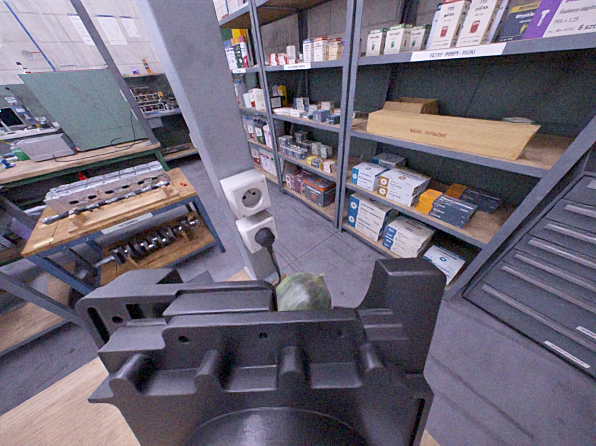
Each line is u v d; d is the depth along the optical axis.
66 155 1.504
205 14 0.218
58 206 1.203
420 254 1.481
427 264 0.066
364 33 1.407
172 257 1.504
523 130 0.734
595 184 0.652
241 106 2.422
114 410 0.346
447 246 1.524
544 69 0.900
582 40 0.547
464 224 1.023
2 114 2.438
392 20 1.250
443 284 0.064
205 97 0.254
